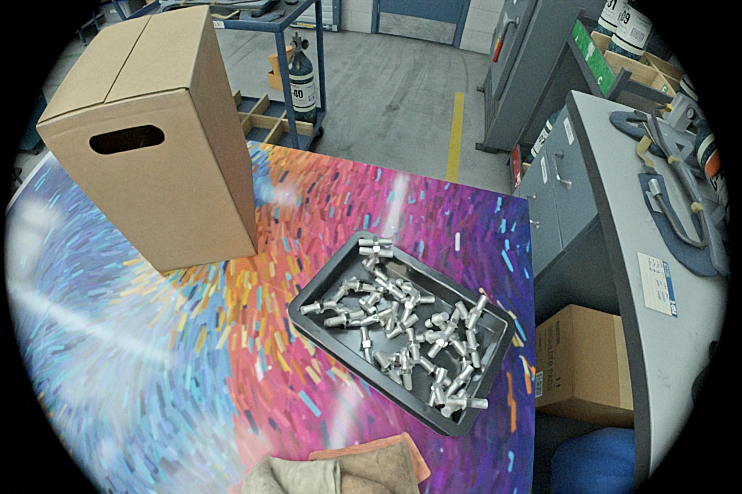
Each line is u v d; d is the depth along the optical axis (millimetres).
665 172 736
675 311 507
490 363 429
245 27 1151
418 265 511
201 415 420
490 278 570
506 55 1707
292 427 421
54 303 490
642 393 441
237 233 506
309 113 1814
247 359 469
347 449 396
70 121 281
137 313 495
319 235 603
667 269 558
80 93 295
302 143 1808
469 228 632
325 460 362
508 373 477
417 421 434
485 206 668
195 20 400
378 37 3052
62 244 558
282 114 1819
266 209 631
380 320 473
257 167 696
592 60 1104
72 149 307
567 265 872
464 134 2211
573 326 931
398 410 442
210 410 425
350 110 2294
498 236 625
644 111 983
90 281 520
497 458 410
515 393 460
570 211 822
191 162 373
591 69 1107
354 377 464
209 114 373
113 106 287
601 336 913
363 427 427
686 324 495
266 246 583
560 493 803
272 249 580
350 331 487
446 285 493
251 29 1154
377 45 2941
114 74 315
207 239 499
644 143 764
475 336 493
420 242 607
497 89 1829
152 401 423
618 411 824
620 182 694
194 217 451
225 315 505
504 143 2022
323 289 505
